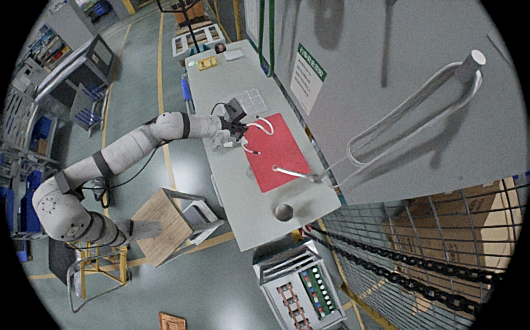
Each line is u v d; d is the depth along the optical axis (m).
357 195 0.489
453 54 0.109
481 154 0.112
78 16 1.168
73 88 1.605
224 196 0.634
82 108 1.558
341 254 0.330
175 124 0.346
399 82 0.219
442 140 0.175
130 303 1.062
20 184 1.357
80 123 1.498
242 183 0.652
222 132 0.466
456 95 0.129
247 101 0.776
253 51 0.913
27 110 0.931
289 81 0.667
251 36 0.860
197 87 0.815
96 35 1.589
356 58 0.290
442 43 0.116
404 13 0.143
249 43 0.945
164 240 0.714
